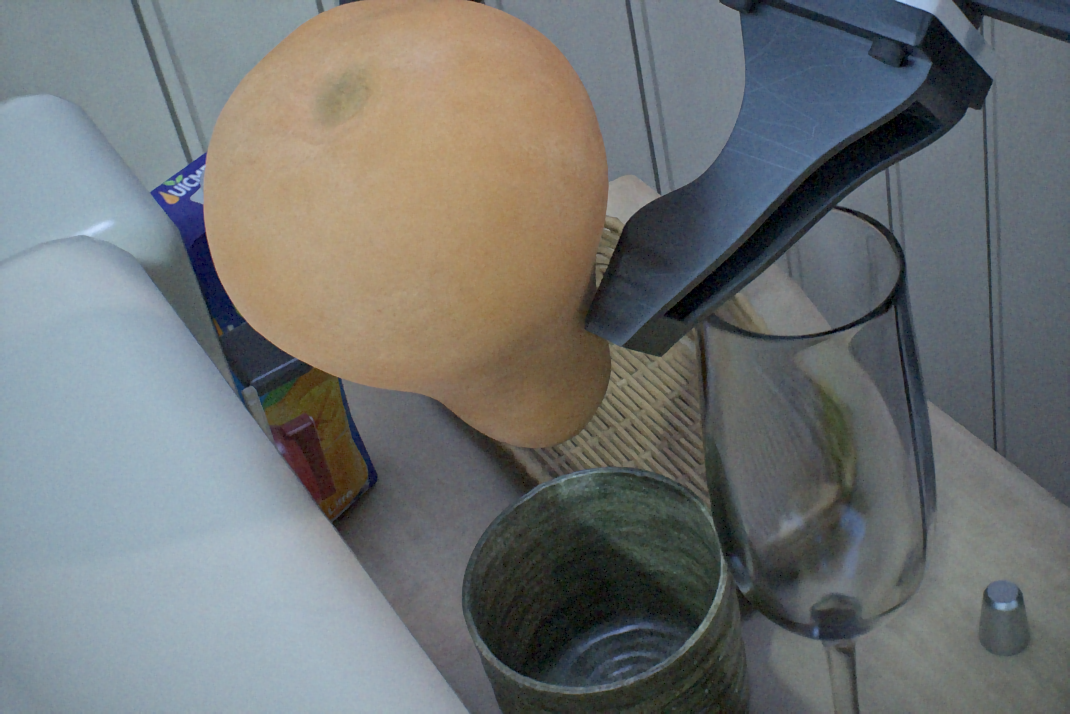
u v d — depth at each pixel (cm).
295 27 81.2
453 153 26.2
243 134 27.4
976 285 118.3
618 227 75.3
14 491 30.4
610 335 30.4
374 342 26.9
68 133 43.6
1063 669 56.5
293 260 26.5
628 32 92.2
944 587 60.0
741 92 98.6
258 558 28.2
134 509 29.6
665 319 30.6
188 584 27.9
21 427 31.8
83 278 35.6
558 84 27.8
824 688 57.4
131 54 77.2
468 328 27.2
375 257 26.2
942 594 59.8
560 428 33.9
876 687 57.1
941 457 65.0
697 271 29.8
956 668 57.2
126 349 33.4
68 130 43.7
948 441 65.6
